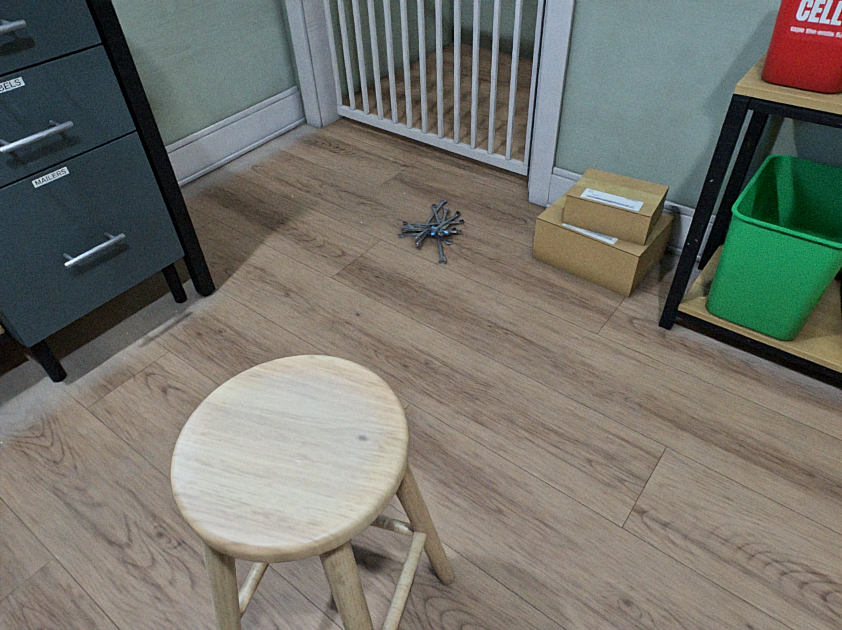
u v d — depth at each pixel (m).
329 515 0.597
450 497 1.214
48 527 1.202
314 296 1.683
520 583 1.085
